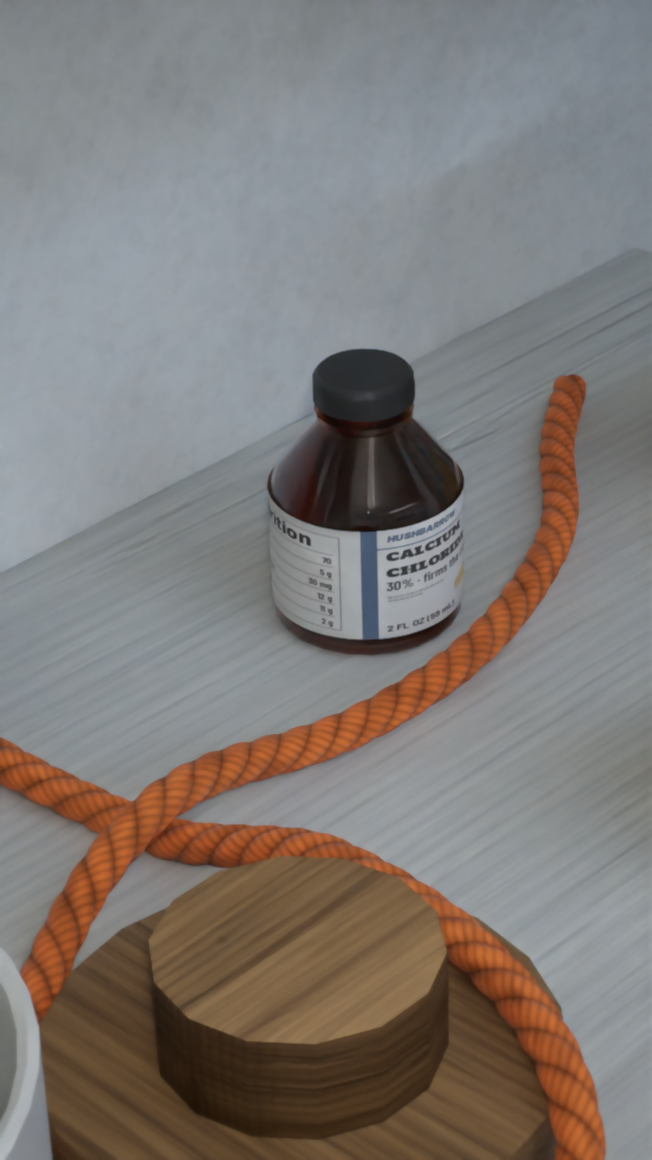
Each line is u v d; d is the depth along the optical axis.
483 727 0.809
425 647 0.845
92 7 0.833
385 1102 0.638
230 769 0.763
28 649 0.850
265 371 0.946
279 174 0.917
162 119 0.870
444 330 1.008
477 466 0.935
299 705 0.821
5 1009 0.542
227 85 0.885
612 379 0.984
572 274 1.051
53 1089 0.654
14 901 0.748
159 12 0.853
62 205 0.852
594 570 0.879
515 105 0.992
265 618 0.861
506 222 1.011
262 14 0.885
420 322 0.996
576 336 1.012
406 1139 0.637
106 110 0.852
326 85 0.918
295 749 0.781
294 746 0.781
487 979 0.665
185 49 0.866
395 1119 0.642
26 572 0.887
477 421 0.961
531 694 0.823
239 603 0.868
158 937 0.654
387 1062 0.633
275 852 0.722
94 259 0.870
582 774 0.789
